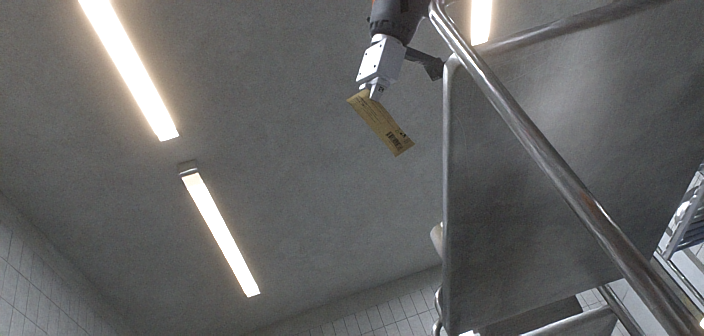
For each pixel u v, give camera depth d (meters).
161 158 3.211
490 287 1.226
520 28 3.368
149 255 3.761
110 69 2.730
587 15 0.772
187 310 4.341
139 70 2.688
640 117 0.945
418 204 4.320
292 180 3.683
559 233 1.148
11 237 2.996
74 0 2.456
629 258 0.489
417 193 4.216
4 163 2.922
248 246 4.027
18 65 2.584
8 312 2.768
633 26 0.785
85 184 3.175
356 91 3.311
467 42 0.723
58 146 2.947
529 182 0.982
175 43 2.736
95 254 3.594
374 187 4.004
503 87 0.656
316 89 3.206
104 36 2.520
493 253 1.124
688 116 0.987
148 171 3.249
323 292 4.789
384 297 4.917
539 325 1.624
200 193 3.388
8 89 2.650
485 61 0.744
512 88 0.798
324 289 4.761
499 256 1.140
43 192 3.126
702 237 2.757
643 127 0.969
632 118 0.940
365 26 3.008
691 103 0.961
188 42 2.753
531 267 1.219
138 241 3.633
